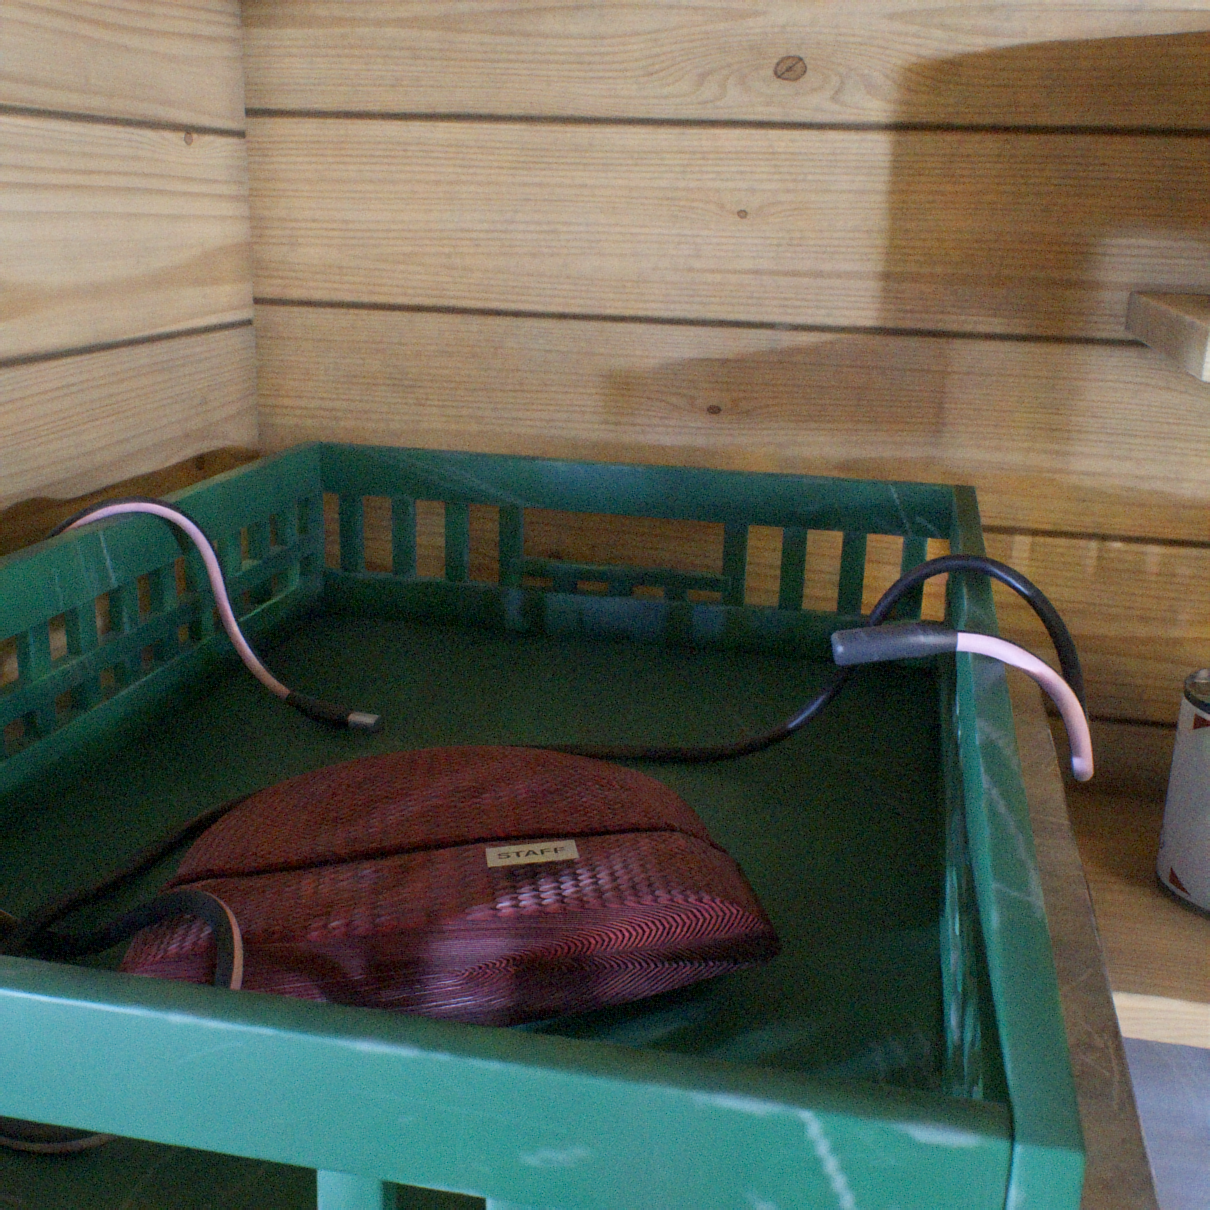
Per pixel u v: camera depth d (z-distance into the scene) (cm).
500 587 86.7
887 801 64.3
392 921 44.4
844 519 81.1
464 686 77.4
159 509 67.5
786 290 89.2
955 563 61.4
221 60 89.8
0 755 58.5
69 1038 27.7
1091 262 85.1
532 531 97.1
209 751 67.5
